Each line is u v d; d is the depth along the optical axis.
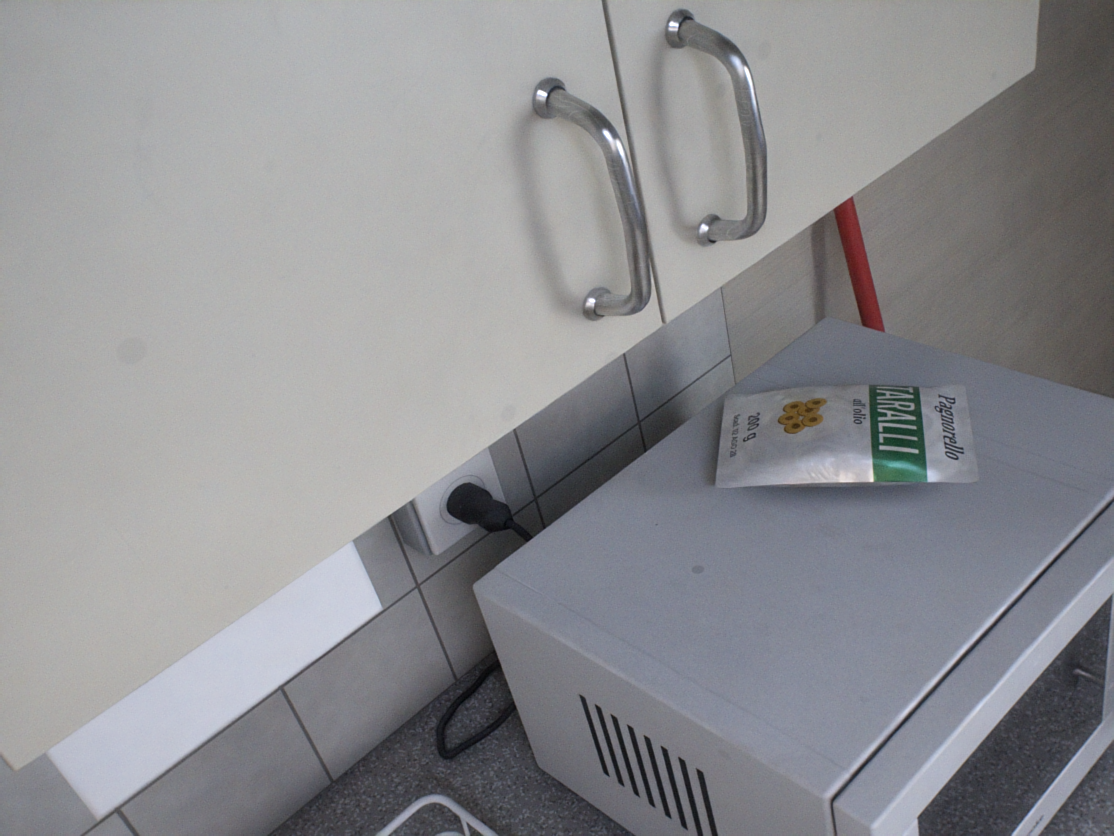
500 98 0.572
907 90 0.807
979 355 1.810
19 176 0.436
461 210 0.579
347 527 0.600
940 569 0.893
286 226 0.516
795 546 0.936
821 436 0.959
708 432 1.068
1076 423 0.999
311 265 0.532
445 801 0.972
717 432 1.066
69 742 0.773
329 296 0.544
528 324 0.638
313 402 0.559
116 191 0.461
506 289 0.618
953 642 0.838
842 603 0.882
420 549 1.091
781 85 0.714
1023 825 0.948
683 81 0.655
